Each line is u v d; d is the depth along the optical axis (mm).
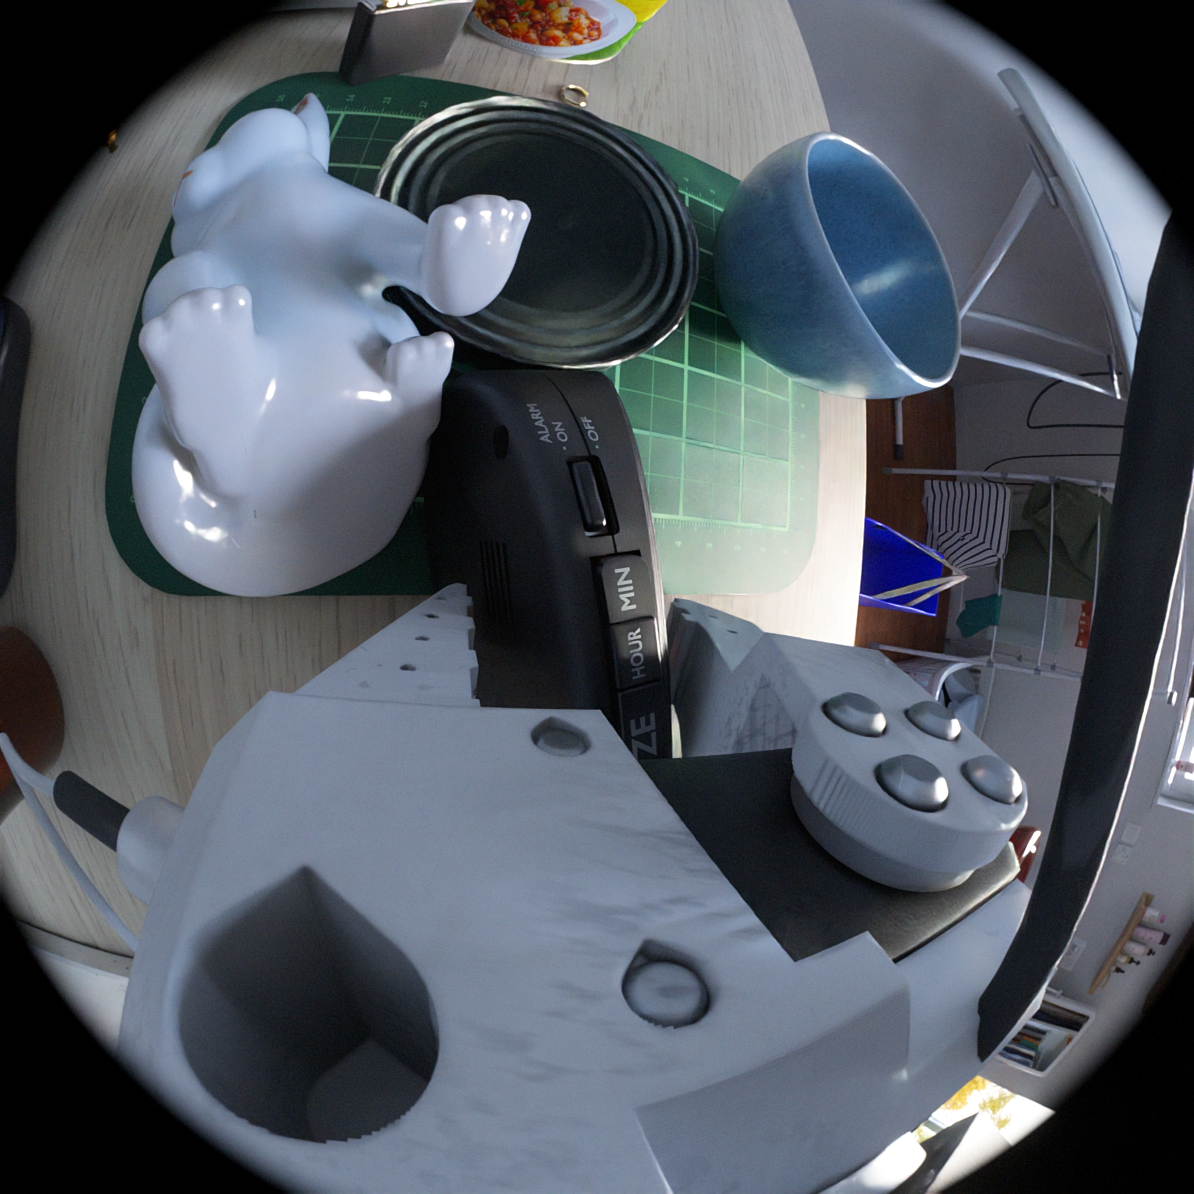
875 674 51
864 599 856
